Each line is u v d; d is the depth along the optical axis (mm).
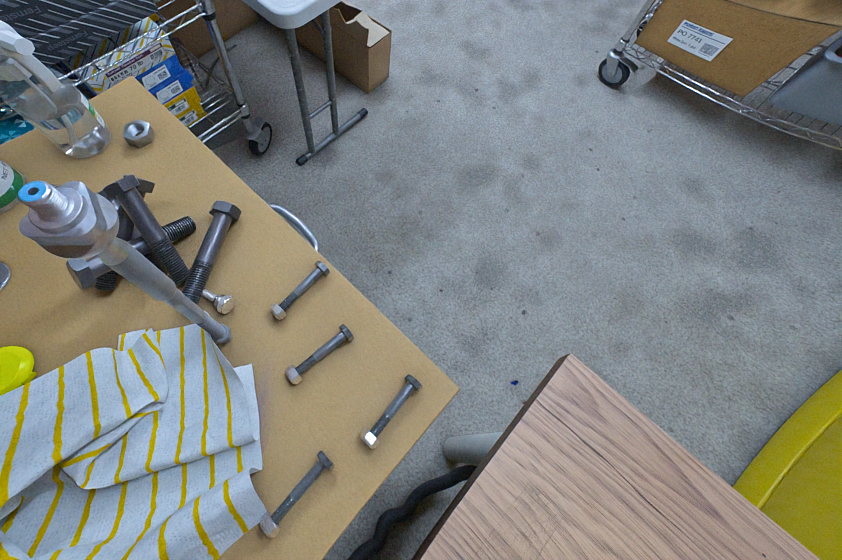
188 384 433
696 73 1609
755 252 1520
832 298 1459
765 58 1470
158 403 422
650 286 1451
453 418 1252
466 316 1386
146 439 405
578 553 437
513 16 2034
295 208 1543
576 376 509
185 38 1744
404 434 424
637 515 453
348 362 452
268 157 1638
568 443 477
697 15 1500
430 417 431
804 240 1547
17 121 1055
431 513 1147
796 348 1382
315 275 479
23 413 388
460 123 1739
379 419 418
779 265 1502
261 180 1591
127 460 394
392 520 1114
